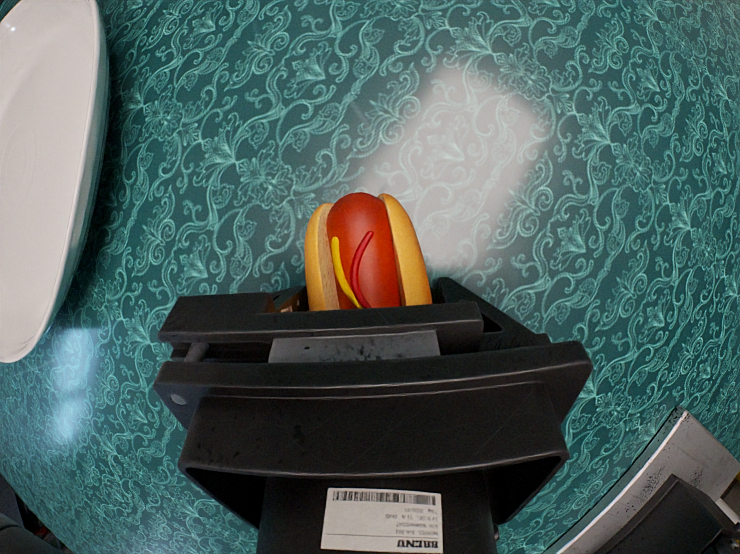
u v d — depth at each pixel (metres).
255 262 0.158
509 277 0.151
